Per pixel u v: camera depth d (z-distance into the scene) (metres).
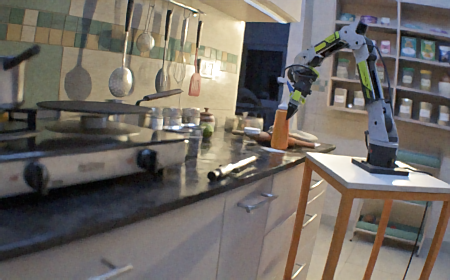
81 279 0.406
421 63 2.133
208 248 0.696
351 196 0.719
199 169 0.782
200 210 0.644
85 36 0.947
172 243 0.582
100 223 0.415
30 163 0.405
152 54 1.224
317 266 2.012
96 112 0.574
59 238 0.357
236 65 1.759
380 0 2.201
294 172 1.089
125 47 1.026
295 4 1.492
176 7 1.278
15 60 0.433
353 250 2.273
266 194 0.872
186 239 0.619
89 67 0.989
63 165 0.458
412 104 2.186
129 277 0.494
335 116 2.678
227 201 0.731
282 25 6.990
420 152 2.307
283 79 1.186
